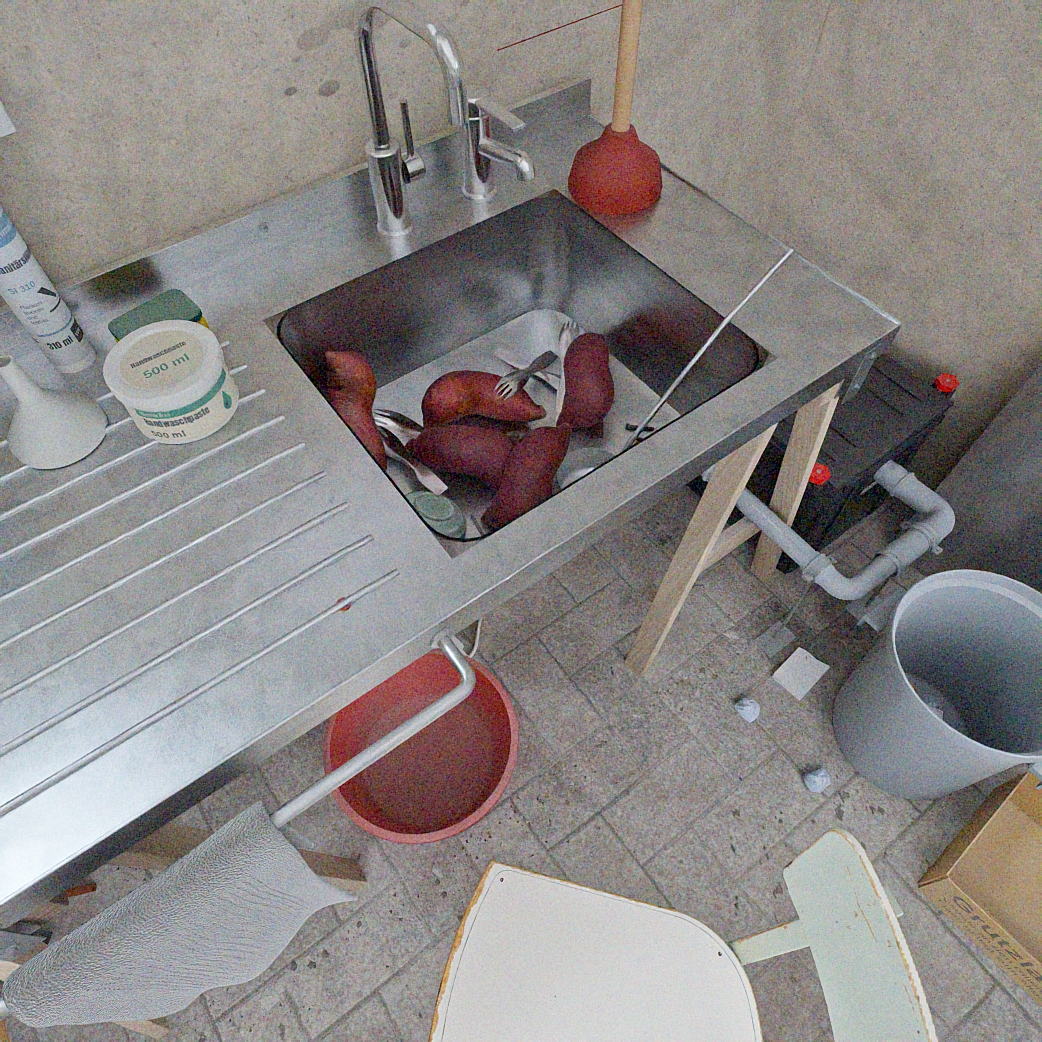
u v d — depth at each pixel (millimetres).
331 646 688
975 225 1375
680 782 1460
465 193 1066
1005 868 1363
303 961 1301
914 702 1166
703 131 1417
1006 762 1172
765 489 1598
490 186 1057
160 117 846
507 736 1408
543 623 1653
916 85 1336
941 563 1653
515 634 1639
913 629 1426
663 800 1442
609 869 1376
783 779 1460
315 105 942
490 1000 873
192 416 799
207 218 957
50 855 592
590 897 934
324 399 858
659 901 1345
